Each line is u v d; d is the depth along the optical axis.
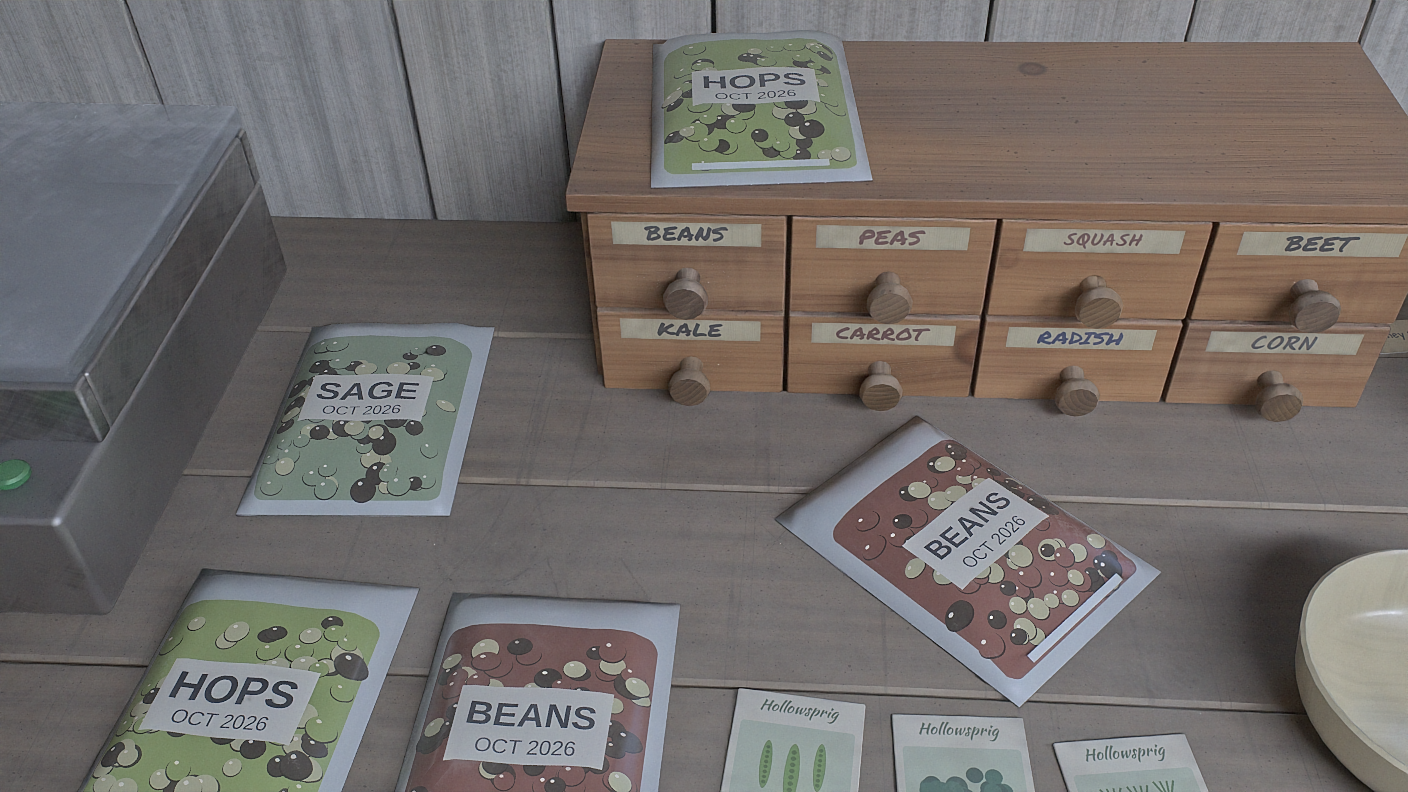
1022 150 0.934
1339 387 0.982
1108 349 0.971
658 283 0.956
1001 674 0.813
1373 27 1.050
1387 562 0.802
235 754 0.763
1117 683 0.815
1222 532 0.907
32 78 1.164
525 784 0.744
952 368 0.994
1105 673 0.821
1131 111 0.971
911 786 0.761
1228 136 0.940
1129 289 0.932
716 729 0.797
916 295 0.948
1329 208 0.874
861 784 0.766
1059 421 0.996
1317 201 0.875
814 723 0.795
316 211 1.244
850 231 0.912
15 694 0.830
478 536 0.921
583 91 1.135
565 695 0.784
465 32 1.104
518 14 1.089
